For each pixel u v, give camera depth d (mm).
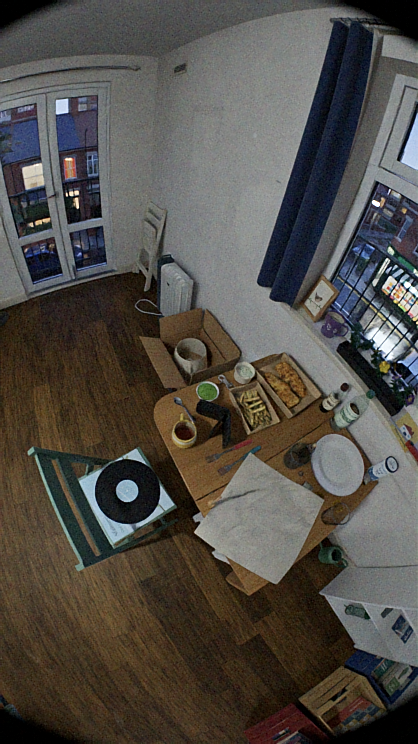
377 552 933
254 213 1112
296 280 992
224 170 1154
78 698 488
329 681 607
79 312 2283
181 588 1077
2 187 1397
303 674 698
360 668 581
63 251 2221
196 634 903
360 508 1028
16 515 1154
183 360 1815
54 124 1226
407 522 756
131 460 1082
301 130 664
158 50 889
